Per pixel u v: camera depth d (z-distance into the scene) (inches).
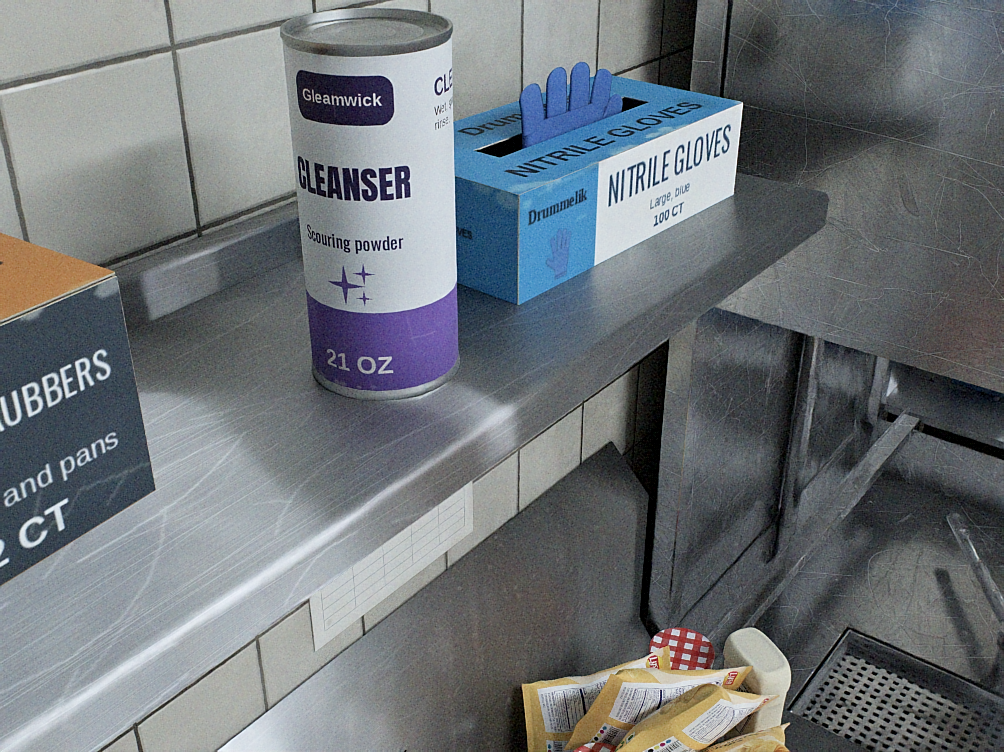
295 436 20.87
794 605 59.67
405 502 19.87
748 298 40.86
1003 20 32.00
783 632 57.85
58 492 17.58
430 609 38.80
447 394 22.22
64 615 16.57
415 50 19.04
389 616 37.77
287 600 18.05
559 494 44.38
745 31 36.93
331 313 21.40
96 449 17.99
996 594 56.55
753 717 42.26
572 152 27.01
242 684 32.80
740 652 42.12
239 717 33.15
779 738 39.56
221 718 32.51
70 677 15.46
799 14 35.59
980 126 33.52
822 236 38.09
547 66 35.66
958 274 35.69
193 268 25.57
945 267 35.86
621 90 31.89
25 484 17.01
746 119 38.14
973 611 59.24
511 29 33.63
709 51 38.00
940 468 67.95
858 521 66.14
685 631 45.66
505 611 40.56
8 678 15.45
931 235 35.74
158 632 16.25
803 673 55.28
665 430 45.76
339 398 22.09
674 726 37.51
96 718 15.48
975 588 60.86
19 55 21.68
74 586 17.14
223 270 26.30
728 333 47.29
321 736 34.67
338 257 20.69
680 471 46.12
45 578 17.31
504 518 42.18
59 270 17.40
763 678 41.16
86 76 22.94
